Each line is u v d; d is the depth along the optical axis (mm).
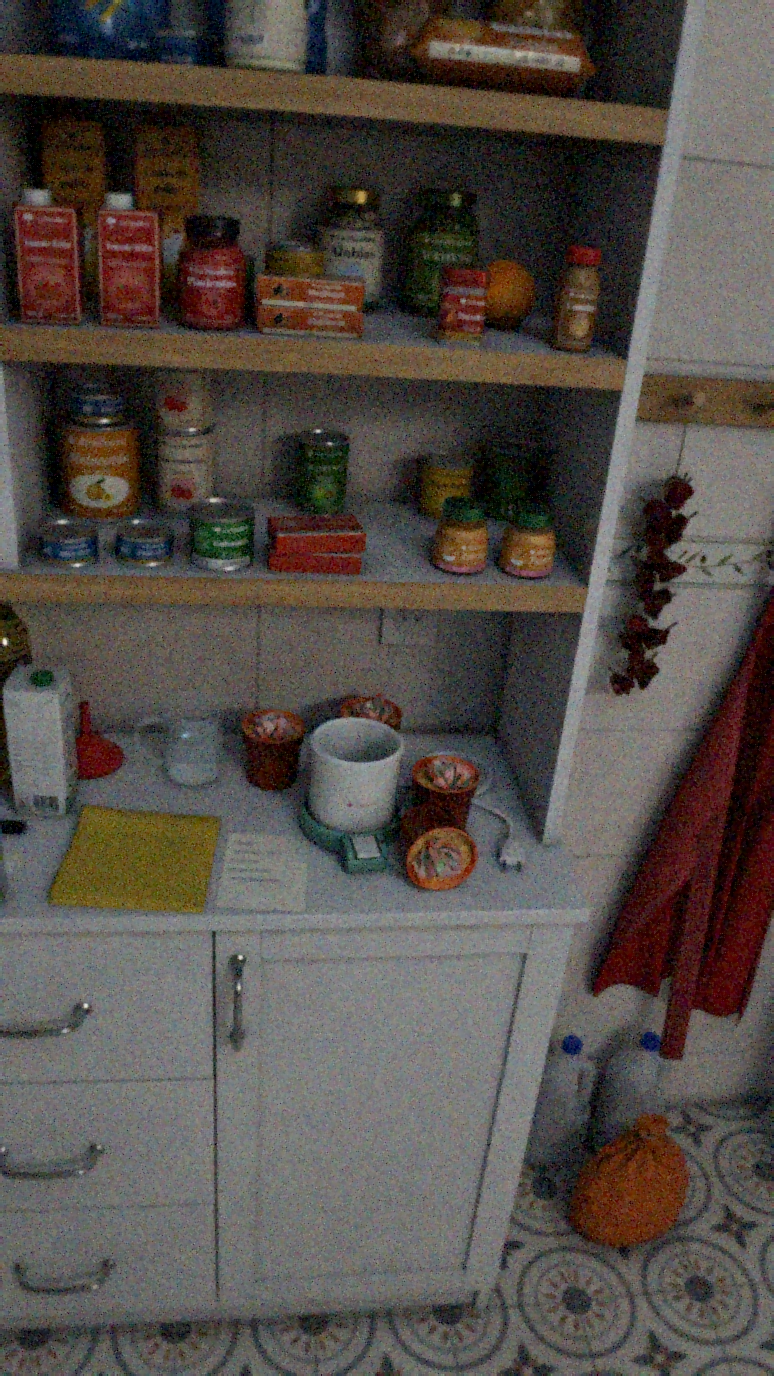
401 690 1611
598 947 1915
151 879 1270
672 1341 1710
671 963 1954
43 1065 1327
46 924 1205
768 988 2024
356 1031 1372
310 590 1187
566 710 1304
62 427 1252
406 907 1270
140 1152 1425
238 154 1235
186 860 1308
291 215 1275
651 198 1038
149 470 1404
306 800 1408
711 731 1673
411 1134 1483
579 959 1924
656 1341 1708
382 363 1077
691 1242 1877
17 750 1323
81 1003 1282
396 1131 1476
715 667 1658
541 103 977
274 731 1443
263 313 1066
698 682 1667
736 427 1472
